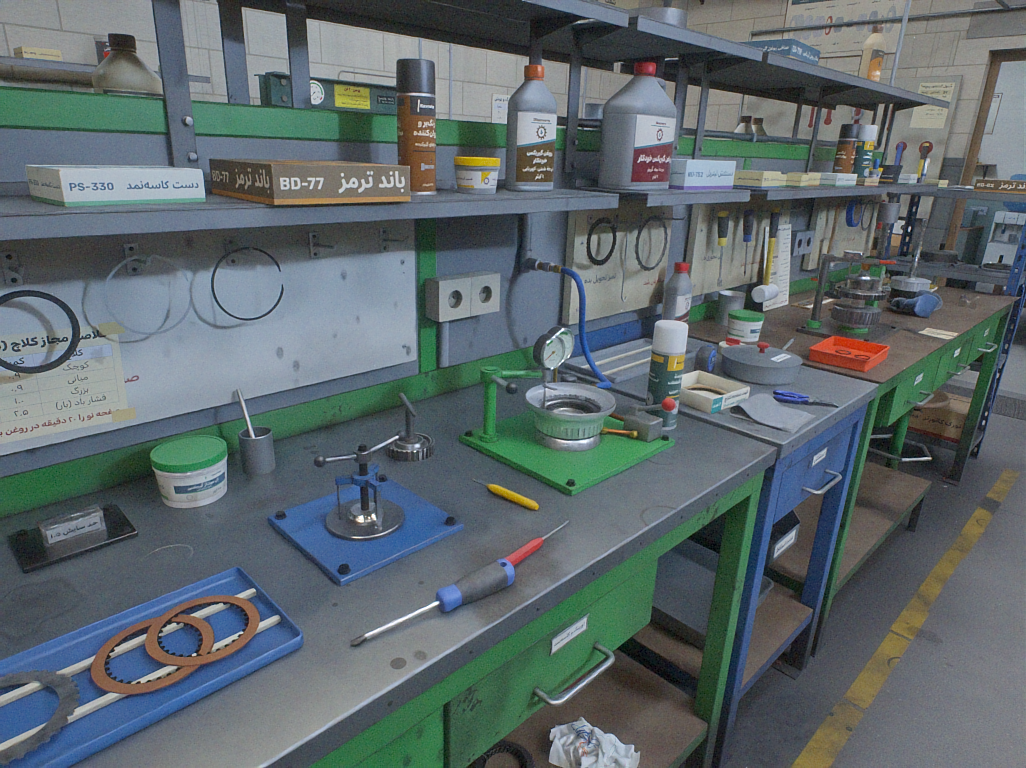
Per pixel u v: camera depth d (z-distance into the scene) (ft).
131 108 3.031
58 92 2.832
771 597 6.170
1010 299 9.082
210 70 10.486
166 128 3.152
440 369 4.732
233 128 3.363
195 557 2.829
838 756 5.395
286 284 3.677
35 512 3.118
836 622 6.964
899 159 14.543
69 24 9.106
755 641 5.599
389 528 3.001
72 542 2.855
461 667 2.498
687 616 5.857
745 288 7.894
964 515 9.200
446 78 13.602
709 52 5.626
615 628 3.335
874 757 5.398
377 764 2.324
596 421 3.862
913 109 14.261
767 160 7.447
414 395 4.625
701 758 4.886
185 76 3.131
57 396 3.034
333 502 3.239
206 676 2.193
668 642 5.550
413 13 4.472
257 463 3.522
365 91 11.045
